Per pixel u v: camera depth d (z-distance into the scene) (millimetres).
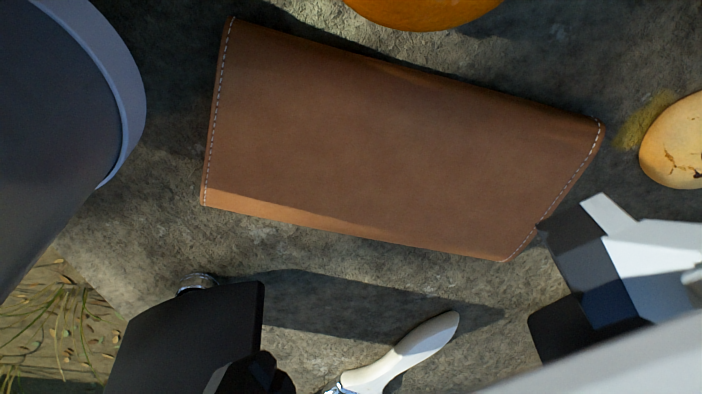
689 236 65
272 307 306
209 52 198
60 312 1274
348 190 222
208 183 215
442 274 294
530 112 204
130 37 192
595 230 80
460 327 331
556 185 225
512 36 201
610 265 79
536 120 205
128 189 241
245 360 112
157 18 188
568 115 210
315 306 307
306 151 206
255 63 180
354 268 286
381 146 206
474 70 210
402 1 123
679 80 218
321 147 205
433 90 194
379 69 189
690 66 214
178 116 216
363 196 224
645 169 242
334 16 191
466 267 291
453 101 196
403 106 194
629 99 223
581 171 220
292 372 356
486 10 133
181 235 263
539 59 208
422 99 194
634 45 206
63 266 1272
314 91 188
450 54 204
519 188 226
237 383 104
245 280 288
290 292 297
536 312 317
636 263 73
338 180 217
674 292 70
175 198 246
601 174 251
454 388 383
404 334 332
